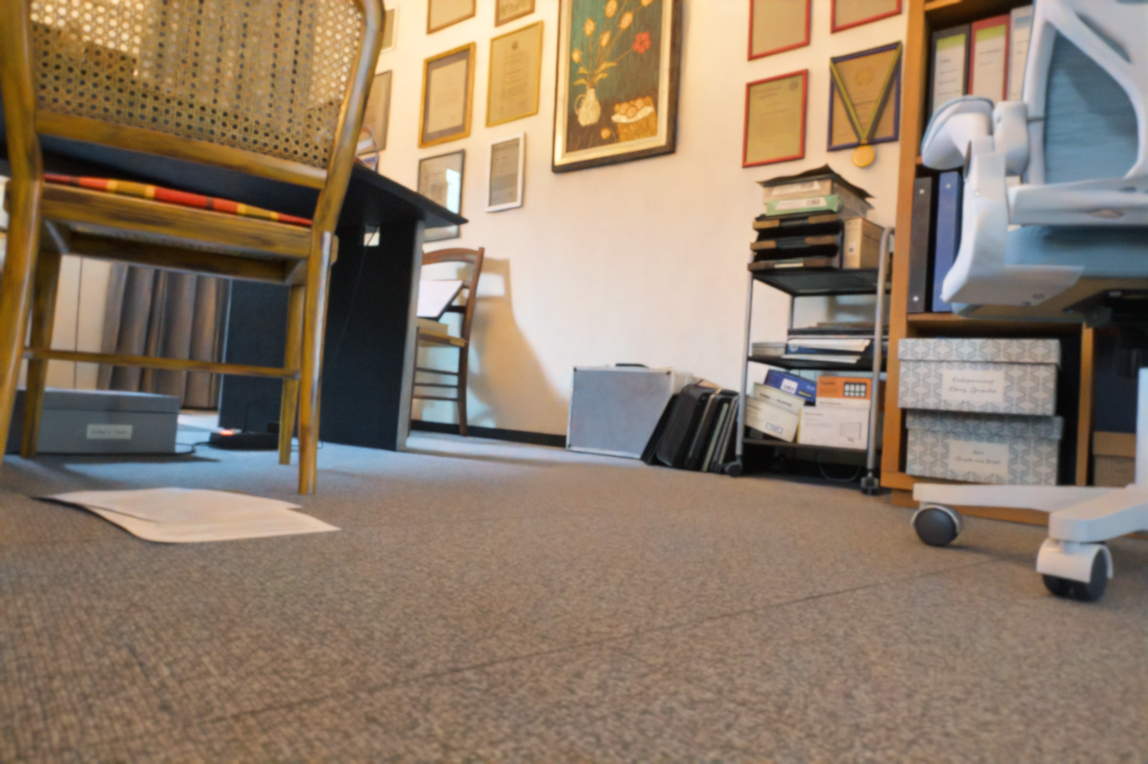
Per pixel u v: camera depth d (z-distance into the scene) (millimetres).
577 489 1572
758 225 2186
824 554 1002
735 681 491
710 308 2754
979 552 1119
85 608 542
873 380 1985
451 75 3736
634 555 896
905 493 1716
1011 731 442
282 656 476
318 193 2030
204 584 629
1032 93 915
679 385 2677
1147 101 806
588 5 3154
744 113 2707
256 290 2601
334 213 1270
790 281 2298
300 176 1224
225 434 1881
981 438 1581
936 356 1567
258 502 1037
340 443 2404
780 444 2123
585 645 543
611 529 1079
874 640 611
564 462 2303
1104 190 825
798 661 542
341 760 348
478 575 735
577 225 3173
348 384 2339
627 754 375
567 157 3197
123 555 709
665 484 1829
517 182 3398
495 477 1694
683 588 744
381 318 2287
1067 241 900
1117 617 758
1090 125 929
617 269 3027
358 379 2318
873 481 1941
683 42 2918
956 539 1241
